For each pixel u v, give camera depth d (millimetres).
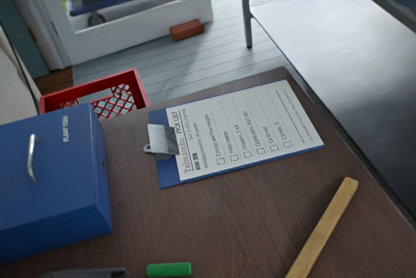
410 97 1573
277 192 722
